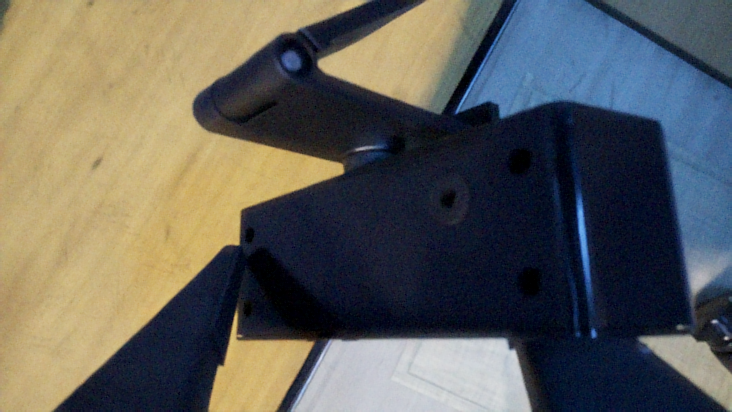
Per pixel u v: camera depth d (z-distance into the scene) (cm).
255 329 15.2
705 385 35.4
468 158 10.4
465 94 35.5
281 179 33.7
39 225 32.2
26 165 32.3
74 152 32.6
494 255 9.7
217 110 11.9
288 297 14.2
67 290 32.1
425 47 35.2
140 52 33.4
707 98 36.8
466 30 35.5
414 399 33.6
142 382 11.6
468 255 10.1
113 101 33.1
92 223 32.5
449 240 10.5
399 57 35.0
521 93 35.5
